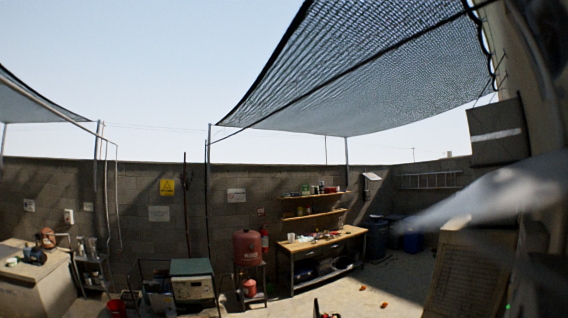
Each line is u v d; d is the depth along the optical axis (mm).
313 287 2926
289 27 922
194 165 2835
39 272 790
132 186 2365
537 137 415
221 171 3012
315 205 3709
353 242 4086
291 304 2437
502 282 555
